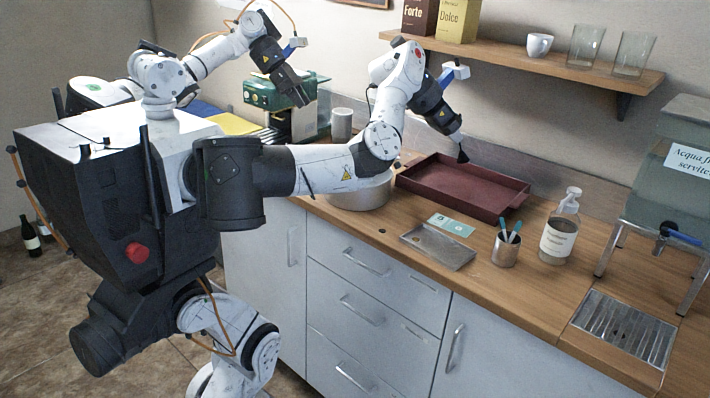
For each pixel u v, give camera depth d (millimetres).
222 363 1306
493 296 988
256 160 706
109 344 846
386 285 1209
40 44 2279
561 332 904
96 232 694
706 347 885
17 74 2252
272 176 718
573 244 1180
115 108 849
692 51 1036
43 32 2270
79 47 2420
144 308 866
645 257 1145
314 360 1619
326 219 1266
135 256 739
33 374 1796
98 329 845
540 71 1082
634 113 1160
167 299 909
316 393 1795
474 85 1434
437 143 1589
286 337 1703
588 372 886
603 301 1018
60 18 2303
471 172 1498
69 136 717
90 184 660
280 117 1585
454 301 1063
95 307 891
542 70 1078
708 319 955
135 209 739
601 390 880
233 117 2330
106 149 683
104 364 840
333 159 783
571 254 1140
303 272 1465
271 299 1679
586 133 1257
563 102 1270
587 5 1147
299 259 1454
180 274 925
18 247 2500
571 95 1249
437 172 1503
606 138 1226
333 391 1604
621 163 1222
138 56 800
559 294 1004
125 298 872
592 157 1268
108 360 845
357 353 1416
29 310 2095
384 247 1145
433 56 1497
